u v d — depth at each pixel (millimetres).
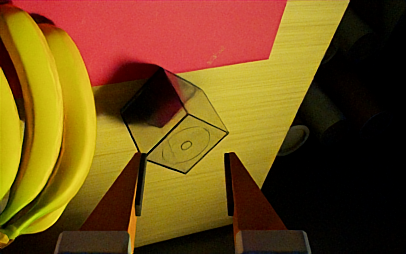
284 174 1117
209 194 862
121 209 187
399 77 1344
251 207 188
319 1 648
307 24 668
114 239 169
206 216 909
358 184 1146
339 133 1068
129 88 622
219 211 915
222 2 586
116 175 728
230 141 781
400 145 1274
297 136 1012
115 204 190
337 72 1146
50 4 502
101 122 643
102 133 657
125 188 198
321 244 1007
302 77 742
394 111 1368
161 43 592
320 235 1022
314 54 717
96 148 672
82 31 538
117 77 602
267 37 655
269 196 1064
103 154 686
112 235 171
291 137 1006
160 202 820
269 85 724
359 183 1149
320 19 672
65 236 171
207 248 943
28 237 747
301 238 170
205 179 826
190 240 947
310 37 688
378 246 1035
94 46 558
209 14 591
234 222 193
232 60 659
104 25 544
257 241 169
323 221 1049
